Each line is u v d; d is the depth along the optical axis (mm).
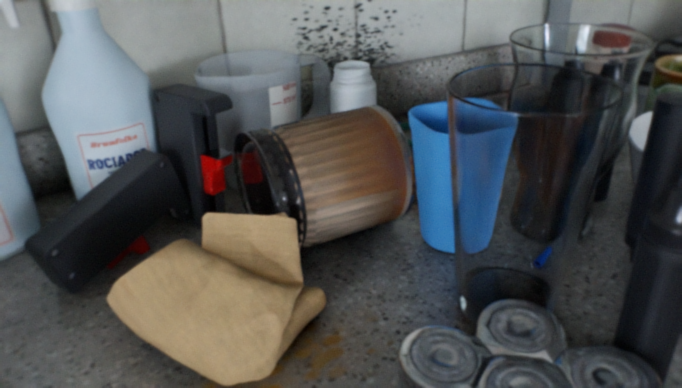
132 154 431
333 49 612
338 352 325
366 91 546
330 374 311
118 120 416
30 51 481
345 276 390
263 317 299
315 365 317
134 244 414
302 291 350
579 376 263
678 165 326
